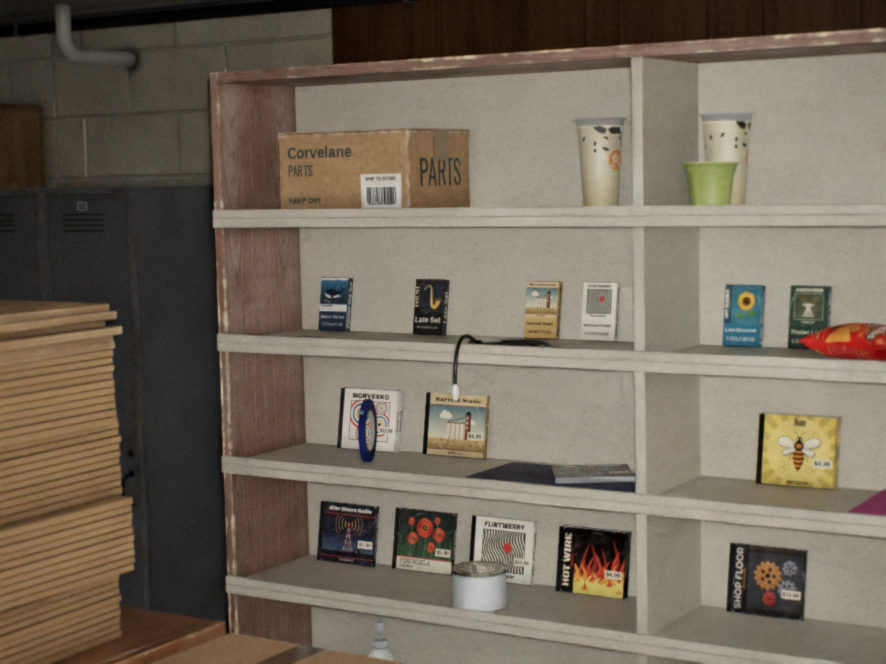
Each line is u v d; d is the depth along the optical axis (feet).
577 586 10.029
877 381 8.123
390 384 10.774
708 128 9.049
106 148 17.561
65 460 7.612
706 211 8.515
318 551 11.062
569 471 9.662
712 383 9.570
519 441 10.297
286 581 10.522
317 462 10.391
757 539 9.514
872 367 8.129
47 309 7.555
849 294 9.086
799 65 9.111
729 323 9.379
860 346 8.409
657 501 8.824
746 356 8.477
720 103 9.378
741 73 9.294
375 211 9.609
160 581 15.981
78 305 7.759
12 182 17.662
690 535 9.558
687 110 9.315
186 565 16.308
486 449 10.357
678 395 9.338
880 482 9.096
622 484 9.408
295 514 11.116
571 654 10.246
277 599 10.281
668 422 9.229
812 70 9.075
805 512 8.387
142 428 15.695
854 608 9.244
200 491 16.457
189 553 16.342
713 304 9.519
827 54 8.880
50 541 7.425
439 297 10.420
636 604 9.775
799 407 9.303
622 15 14.240
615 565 9.906
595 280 9.908
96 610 7.870
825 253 9.136
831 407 9.203
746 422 9.481
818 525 8.357
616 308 9.776
